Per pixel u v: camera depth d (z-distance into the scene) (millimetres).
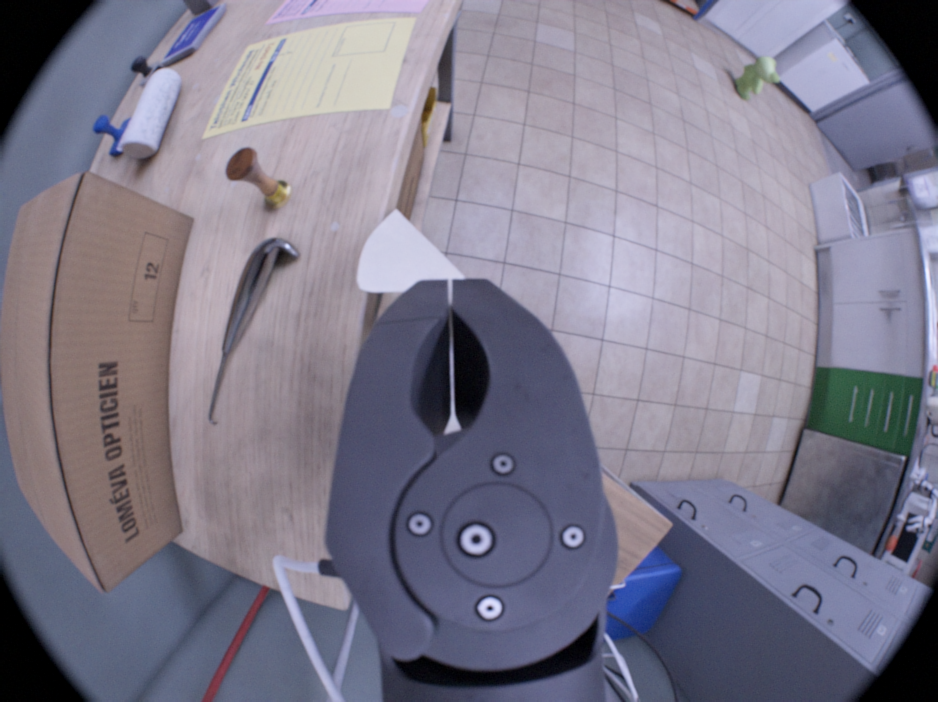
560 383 86
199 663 350
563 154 1100
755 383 1220
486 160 1084
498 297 119
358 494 65
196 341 222
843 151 1176
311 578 241
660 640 669
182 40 168
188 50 178
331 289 229
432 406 128
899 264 532
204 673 329
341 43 211
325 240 226
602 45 1073
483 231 1100
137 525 158
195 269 218
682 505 935
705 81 1117
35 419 73
